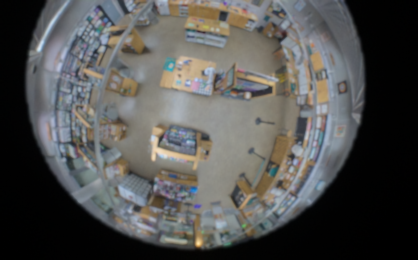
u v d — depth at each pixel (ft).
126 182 5.245
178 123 10.208
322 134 3.760
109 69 1.930
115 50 2.018
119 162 6.989
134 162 8.382
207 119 10.419
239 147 9.528
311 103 8.085
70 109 5.910
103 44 10.576
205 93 8.680
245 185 6.536
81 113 5.935
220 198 6.937
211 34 11.327
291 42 11.856
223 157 9.195
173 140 7.180
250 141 9.706
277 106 10.900
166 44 12.710
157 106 10.595
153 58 12.112
